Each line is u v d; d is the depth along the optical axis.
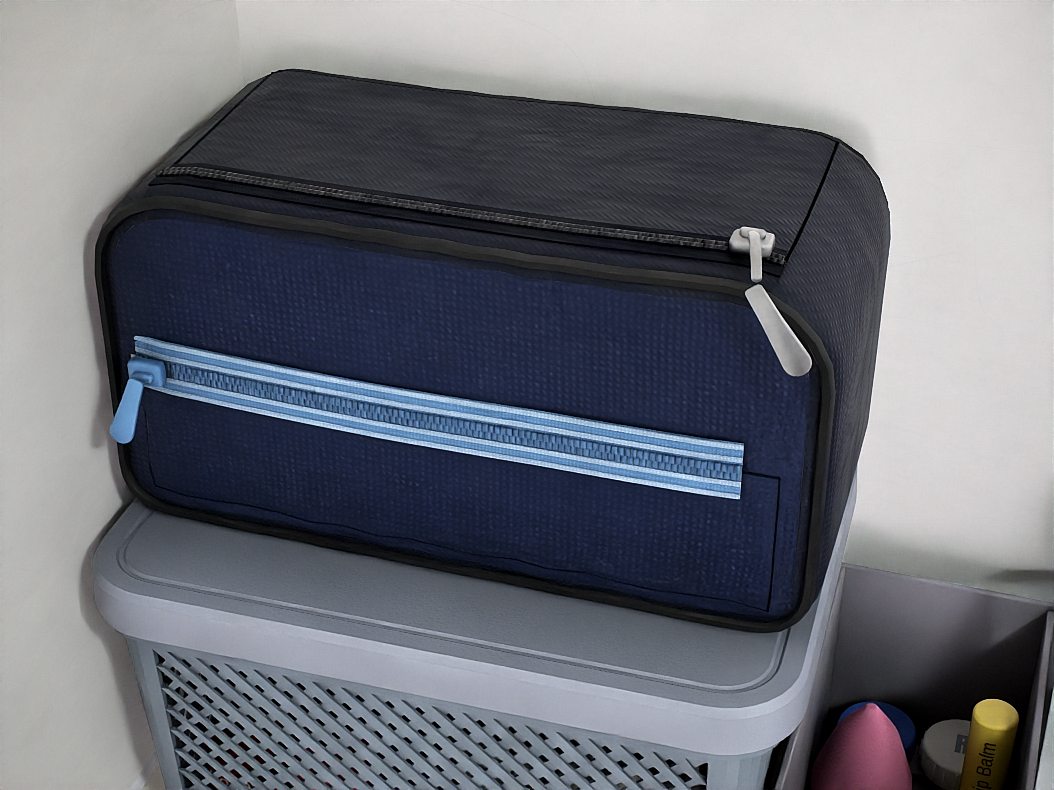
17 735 0.624
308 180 0.585
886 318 0.681
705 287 0.530
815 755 0.723
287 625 0.601
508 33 0.667
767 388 0.540
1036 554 0.717
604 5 0.649
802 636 0.595
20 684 0.620
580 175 0.589
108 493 0.660
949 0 0.610
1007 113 0.625
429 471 0.597
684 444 0.558
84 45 0.593
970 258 0.658
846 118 0.644
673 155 0.600
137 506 0.658
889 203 0.656
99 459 0.649
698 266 0.535
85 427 0.635
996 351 0.675
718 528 0.573
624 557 0.592
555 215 0.565
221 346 0.601
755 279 0.517
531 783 0.621
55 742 0.652
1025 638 0.699
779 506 0.562
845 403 0.552
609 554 0.593
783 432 0.548
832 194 0.583
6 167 0.560
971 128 0.631
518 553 0.607
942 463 0.708
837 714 0.750
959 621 0.705
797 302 0.528
